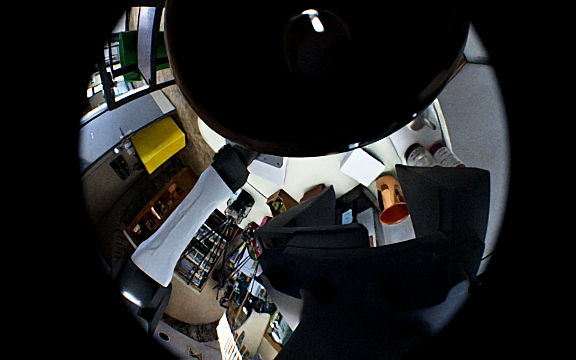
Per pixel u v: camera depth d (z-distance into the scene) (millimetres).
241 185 220
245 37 112
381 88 51
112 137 528
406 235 214
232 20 84
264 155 327
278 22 143
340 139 53
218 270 2141
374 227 236
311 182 355
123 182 1193
